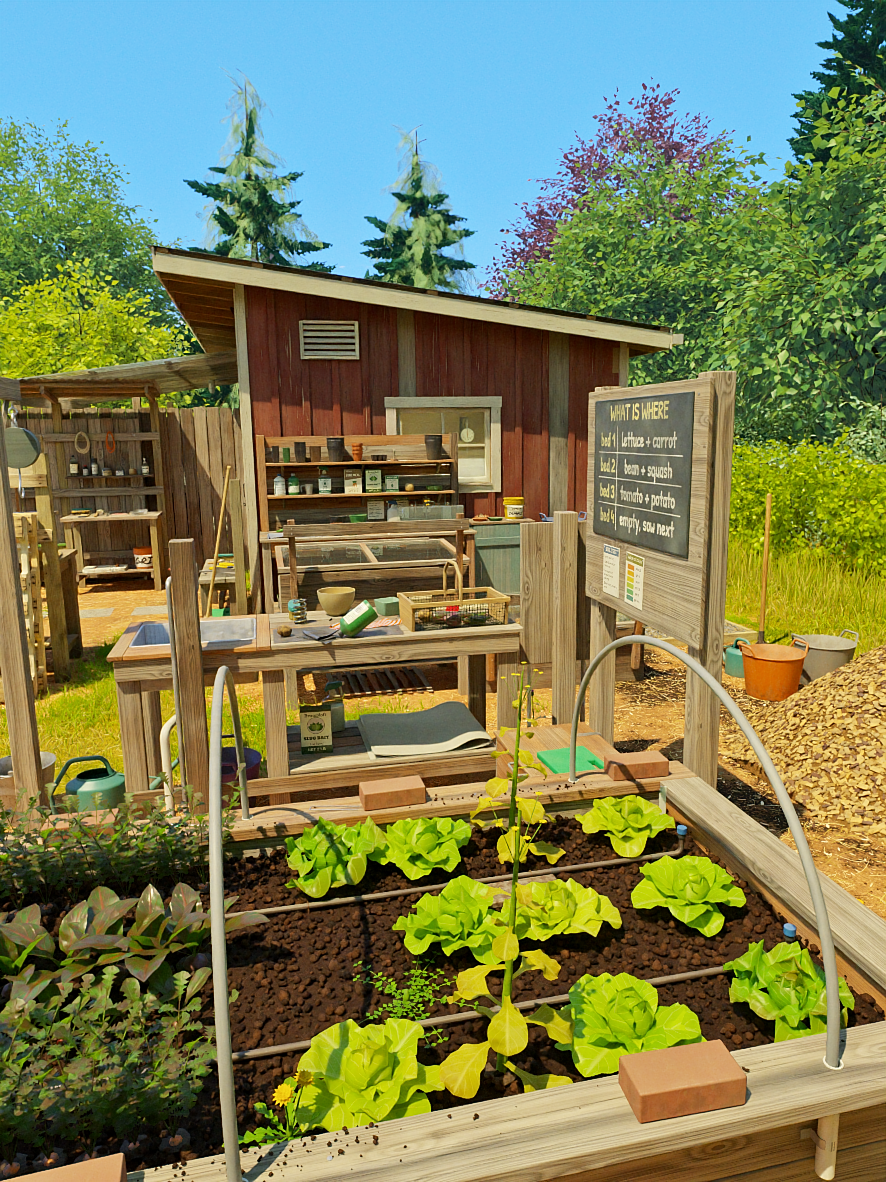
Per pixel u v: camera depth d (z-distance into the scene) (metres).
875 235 11.274
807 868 1.488
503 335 7.549
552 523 3.826
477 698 4.264
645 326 7.658
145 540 9.777
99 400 13.206
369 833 2.364
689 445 2.744
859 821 3.564
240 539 7.097
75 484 9.493
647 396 3.019
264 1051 1.625
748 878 2.221
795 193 12.570
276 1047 1.633
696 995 1.800
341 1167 1.280
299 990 1.826
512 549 7.513
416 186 30.063
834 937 1.867
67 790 3.573
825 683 4.343
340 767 3.594
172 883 2.284
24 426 9.266
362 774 3.598
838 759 3.843
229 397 30.002
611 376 7.855
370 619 3.492
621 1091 1.419
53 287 22.272
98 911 1.959
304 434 7.284
